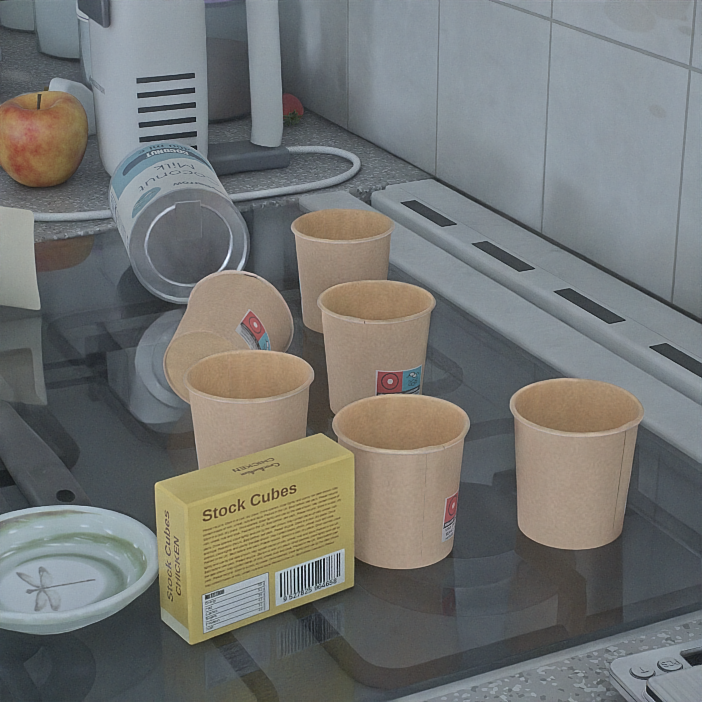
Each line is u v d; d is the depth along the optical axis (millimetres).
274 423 802
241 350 845
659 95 1046
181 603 710
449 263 1130
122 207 1092
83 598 732
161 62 1245
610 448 768
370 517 764
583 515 780
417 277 1114
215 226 1063
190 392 811
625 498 794
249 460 724
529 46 1168
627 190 1094
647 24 1045
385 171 1335
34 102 1290
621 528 801
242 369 847
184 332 910
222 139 1418
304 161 1360
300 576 735
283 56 1534
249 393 852
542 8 1145
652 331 1005
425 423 799
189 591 703
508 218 1247
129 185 1099
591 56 1104
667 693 647
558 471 771
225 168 1321
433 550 773
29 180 1280
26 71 1635
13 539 767
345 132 1439
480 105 1240
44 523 774
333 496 732
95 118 1304
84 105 1413
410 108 1336
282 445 738
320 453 731
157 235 1056
